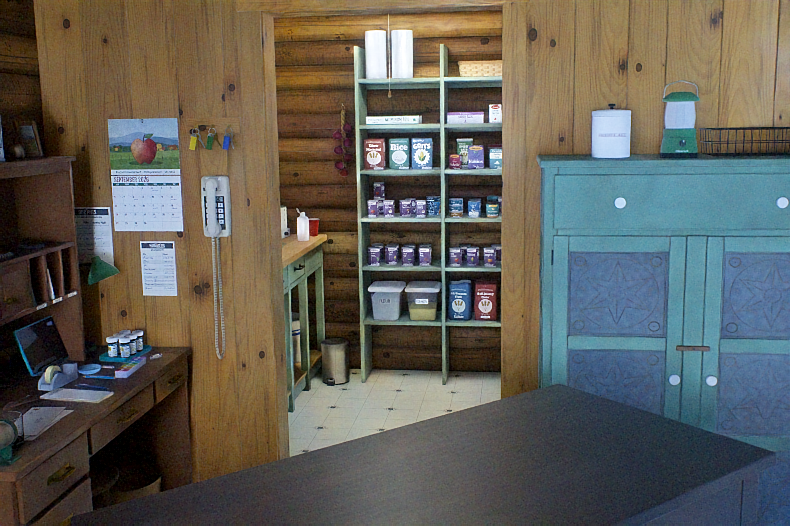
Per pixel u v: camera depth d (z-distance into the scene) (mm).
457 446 1929
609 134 2825
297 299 5735
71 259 3175
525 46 3071
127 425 2863
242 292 3378
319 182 5575
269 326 3369
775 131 3021
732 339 2745
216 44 3233
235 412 3465
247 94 3232
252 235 3319
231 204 3326
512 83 3098
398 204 5525
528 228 3190
